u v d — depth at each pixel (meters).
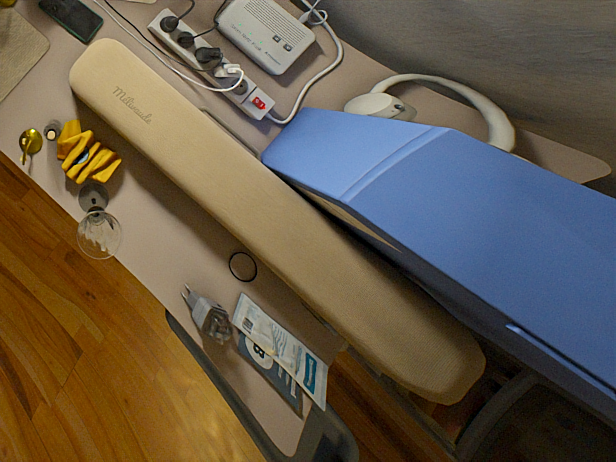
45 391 1.480
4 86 0.781
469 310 0.653
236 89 0.756
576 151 0.784
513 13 0.636
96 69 0.683
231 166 0.677
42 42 0.785
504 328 0.618
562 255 0.559
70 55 0.787
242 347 0.760
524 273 0.558
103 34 0.789
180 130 0.679
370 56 0.841
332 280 0.671
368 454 1.486
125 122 0.679
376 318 0.670
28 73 0.785
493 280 0.557
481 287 0.557
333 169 0.610
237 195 0.675
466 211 0.559
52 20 0.790
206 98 0.784
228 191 0.675
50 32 0.789
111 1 0.792
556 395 1.073
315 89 0.786
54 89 0.784
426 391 0.670
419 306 0.671
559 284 0.558
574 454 1.063
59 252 1.497
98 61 0.683
